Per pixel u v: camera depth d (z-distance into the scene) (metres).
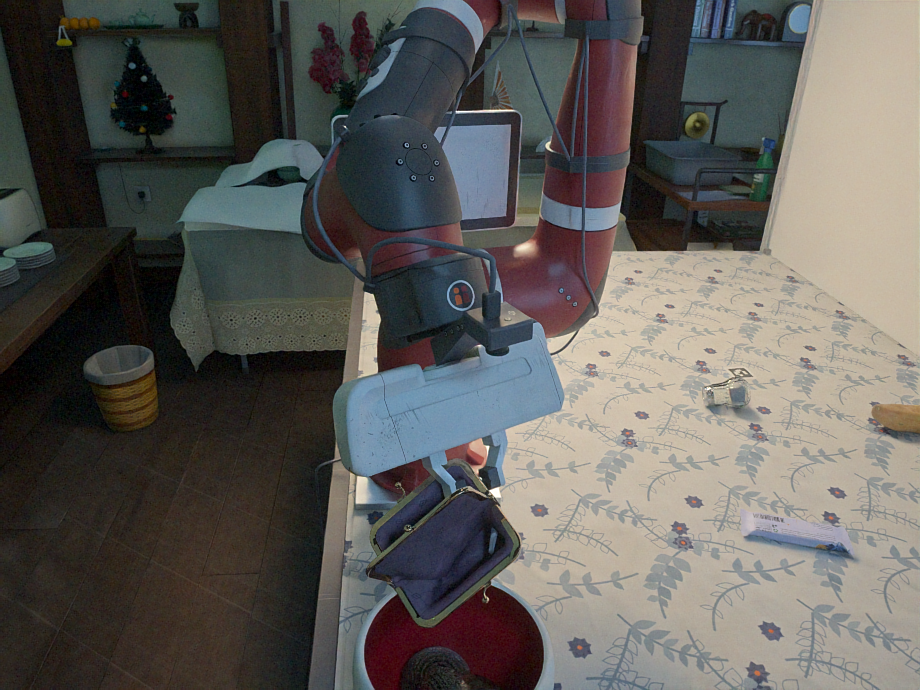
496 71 3.369
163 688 1.613
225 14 3.017
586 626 0.833
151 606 1.839
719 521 1.010
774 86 3.683
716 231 3.923
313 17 3.306
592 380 1.388
